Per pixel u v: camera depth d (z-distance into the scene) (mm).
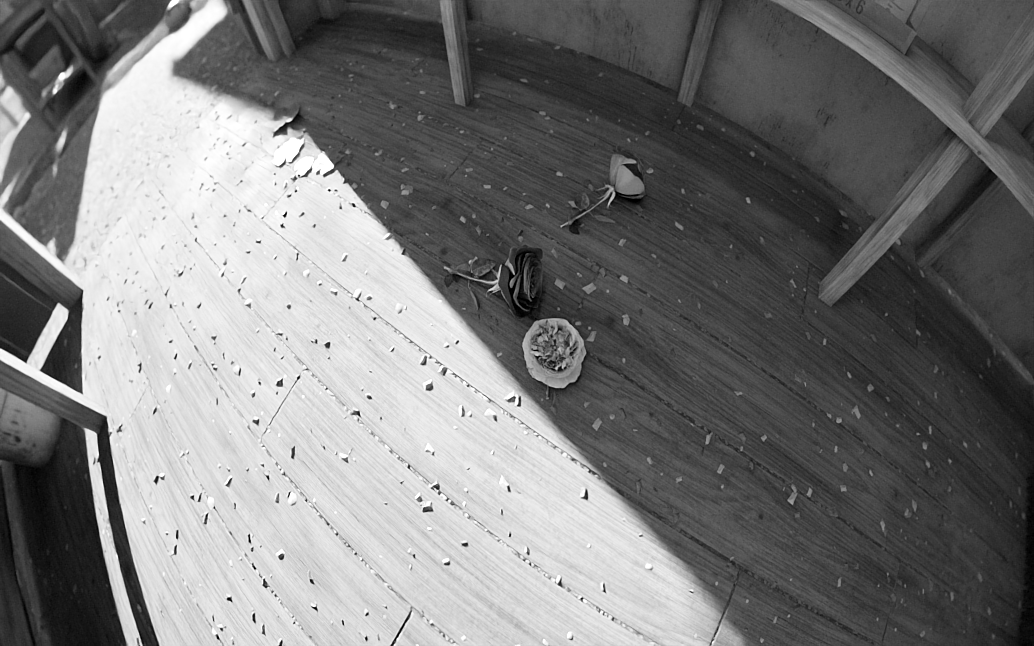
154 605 401
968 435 504
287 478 511
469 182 736
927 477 482
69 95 1696
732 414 550
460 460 528
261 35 954
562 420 551
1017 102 293
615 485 514
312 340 601
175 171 838
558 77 890
